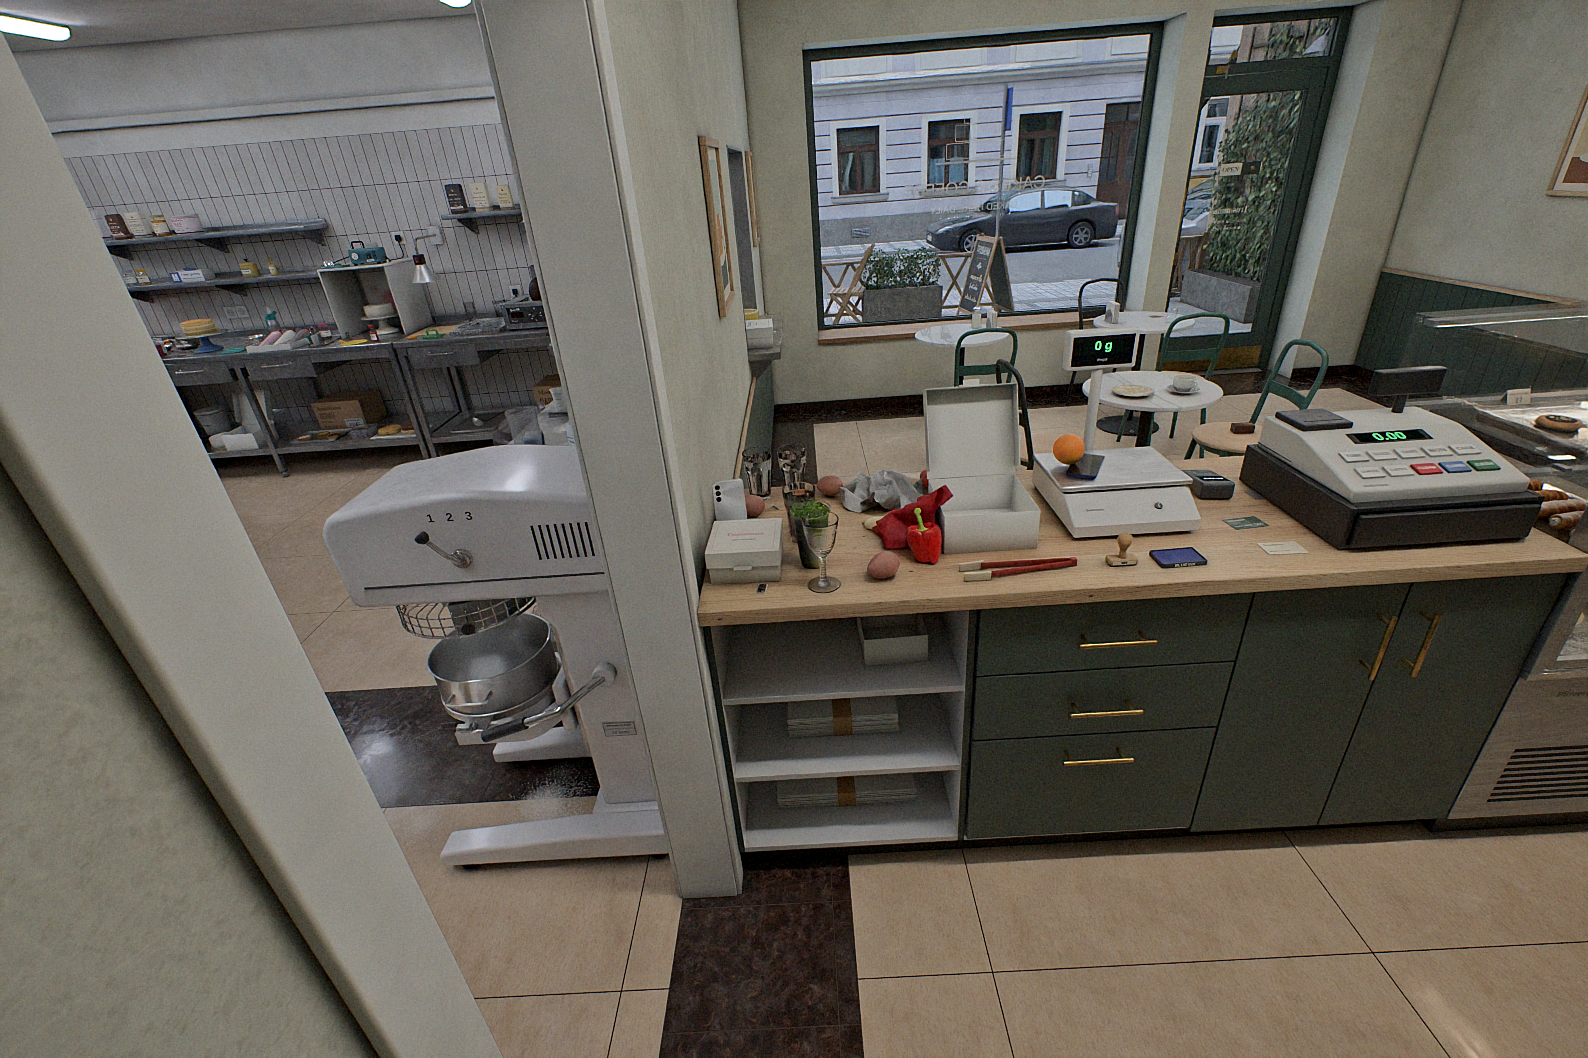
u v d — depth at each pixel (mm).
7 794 243
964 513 1846
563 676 1932
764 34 4527
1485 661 1635
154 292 5216
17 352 242
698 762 1701
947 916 1840
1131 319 4625
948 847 2012
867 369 5538
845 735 1931
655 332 1288
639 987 1732
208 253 5096
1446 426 1671
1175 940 1744
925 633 1776
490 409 5589
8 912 241
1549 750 1764
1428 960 1662
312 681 371
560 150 1098
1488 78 4346
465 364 4796
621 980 1750
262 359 4766
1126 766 1779
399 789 2366
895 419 5377
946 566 1622
